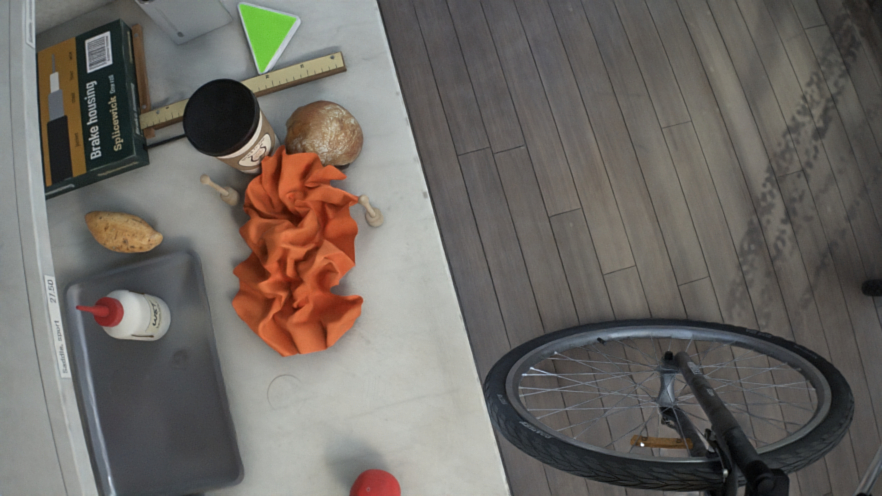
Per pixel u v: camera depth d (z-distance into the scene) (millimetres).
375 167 883
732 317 1633
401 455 821
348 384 837
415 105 1754
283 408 835
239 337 852
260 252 845
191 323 853
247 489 819
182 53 923
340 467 820
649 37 1764
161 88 915
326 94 902
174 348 849
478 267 1678
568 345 1529
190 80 915
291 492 817
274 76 894
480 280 1672
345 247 849
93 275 851
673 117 1724
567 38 1771
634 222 1682
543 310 1655
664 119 1724
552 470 1590
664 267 1661
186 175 891
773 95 1726
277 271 849
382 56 909
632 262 1666
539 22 1782
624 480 969
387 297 854
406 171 880
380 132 890
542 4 1791
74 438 476
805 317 1625
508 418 1158
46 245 511
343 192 846
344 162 858
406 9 1802
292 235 817
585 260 1671
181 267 866
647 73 1747
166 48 926
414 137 1740
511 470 1593
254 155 804
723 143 1708
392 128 891
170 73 918
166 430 831
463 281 1674
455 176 1718
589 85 1747
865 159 1687
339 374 840
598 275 1664
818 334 1616
